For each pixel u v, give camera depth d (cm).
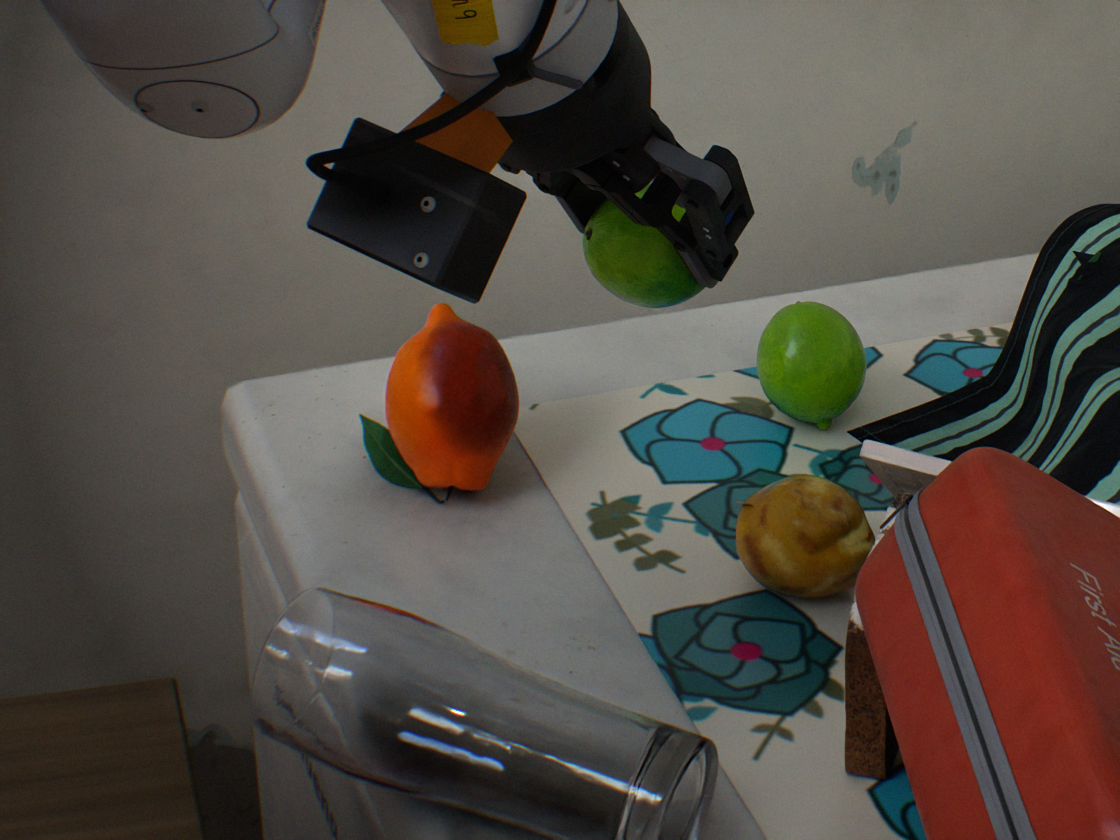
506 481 119.7
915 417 126.8
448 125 88.6
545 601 111.2
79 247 128.3
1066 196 154.0
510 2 88.1
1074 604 87.0
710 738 103.0
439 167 91.5
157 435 135.1
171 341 133.0
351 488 118.3
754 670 107.4
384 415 124.3
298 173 131.8
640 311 144.7
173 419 135.1
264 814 137.9
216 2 79.7
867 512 118.9
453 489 118.8
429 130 88.2
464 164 91.2
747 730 103.7
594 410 125.8
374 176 92.5
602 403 126.4
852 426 125.8
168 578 139.4
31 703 98.5
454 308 139.5
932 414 127.1
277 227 132.7
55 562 135.9
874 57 143.7
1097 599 89.0
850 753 100.3
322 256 134.6
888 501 119.9
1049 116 150.7
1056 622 84.7
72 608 137.6
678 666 107.3
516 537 115.6
